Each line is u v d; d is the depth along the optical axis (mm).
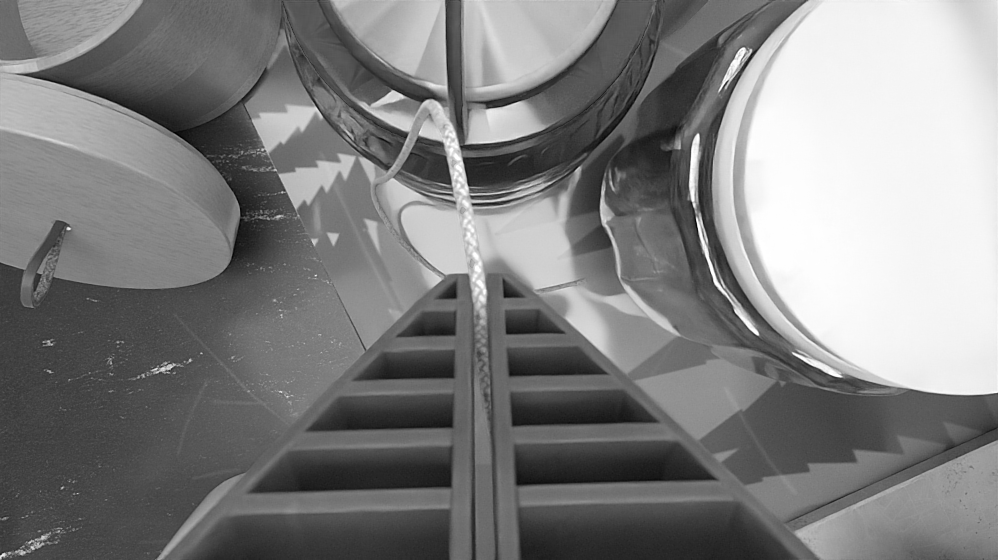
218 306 400
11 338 401
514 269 402
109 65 287
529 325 122
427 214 400
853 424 408
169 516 408
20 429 404
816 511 408
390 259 401
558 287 400
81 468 406
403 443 94
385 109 223
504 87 210
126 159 273
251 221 397
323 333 401
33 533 408
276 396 404
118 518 408
